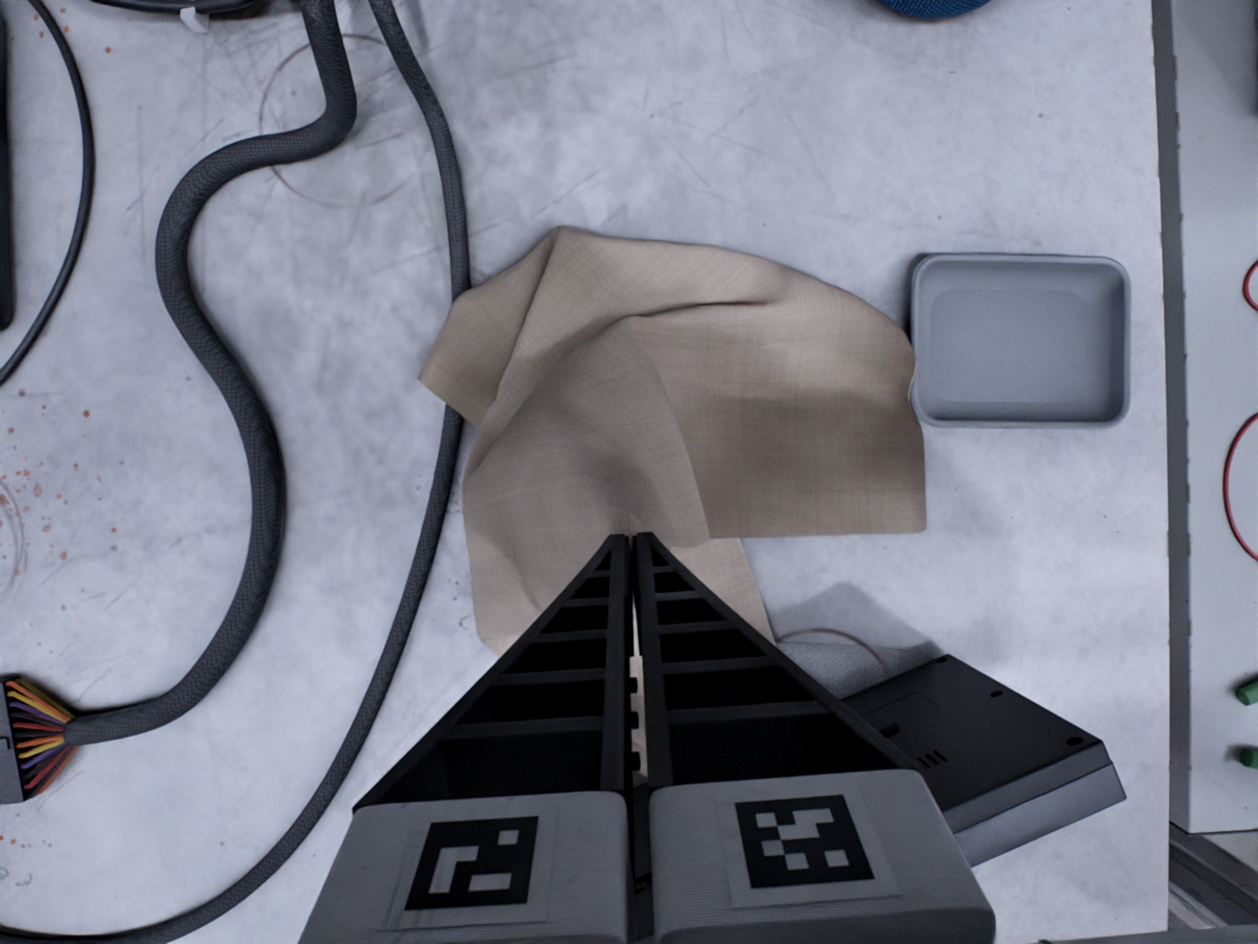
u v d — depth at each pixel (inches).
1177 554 17.33
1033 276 12.66
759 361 12.55
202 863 13.08
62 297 12.93
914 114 12.89
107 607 13.01
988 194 12.91
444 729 4.63
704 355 12.51
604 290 12.23
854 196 12.91
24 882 13.08
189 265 12.92
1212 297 16.87
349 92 11.79
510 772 4.64
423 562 12.70
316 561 13.00
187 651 13.02
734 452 12.78
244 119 12.88
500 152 12.90
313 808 12.75
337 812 13.07
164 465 12.97
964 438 12.98
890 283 12.93
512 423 10.65
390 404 12.96
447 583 13.01
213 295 12.93
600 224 12.92
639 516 8.13
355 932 3.26
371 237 12.92
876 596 13.02
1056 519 13.00
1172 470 17.43
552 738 4.57
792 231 12.92
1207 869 19.69
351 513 12.99
